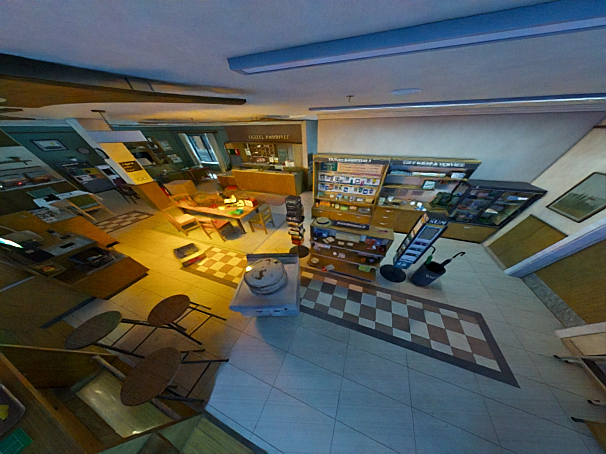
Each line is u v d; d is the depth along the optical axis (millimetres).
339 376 1568
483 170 2728
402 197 3506
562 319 1961
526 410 1368
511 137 2344
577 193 2018
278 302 1631
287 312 1878
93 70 662
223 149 7846
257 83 880
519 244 2541
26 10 330
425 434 1267
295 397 1449
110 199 5671
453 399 1428
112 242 3360
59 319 2057
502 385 1501
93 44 463
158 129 7651
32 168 5049
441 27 384
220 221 3454
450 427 1295
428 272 2220
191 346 1798
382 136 2854
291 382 1535
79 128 3169
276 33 421
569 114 2034
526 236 2471
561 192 2196
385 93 1180
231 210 3422
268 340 1842
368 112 2628
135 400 986
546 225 2242
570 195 2081
